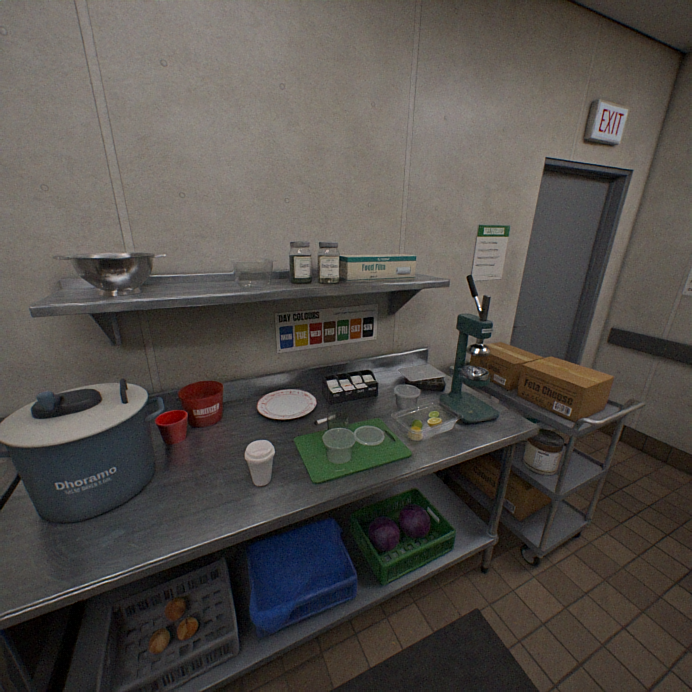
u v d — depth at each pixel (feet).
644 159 7.620
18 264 3.590
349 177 4.837
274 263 4.752
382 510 5.444
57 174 3.505
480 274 6.516
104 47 3.370
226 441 4.065
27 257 3.604
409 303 6.006
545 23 5.446
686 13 5.796
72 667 3.633
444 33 4.791
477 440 4.147
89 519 2.959
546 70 5.734
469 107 5.321
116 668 3.596
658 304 7.971
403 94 4.805
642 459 8.345
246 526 2.905
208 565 4.323
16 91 3.208
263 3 3.805
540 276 7.868
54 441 2.611
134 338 4.282
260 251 4.620
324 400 5.075
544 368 5.312
